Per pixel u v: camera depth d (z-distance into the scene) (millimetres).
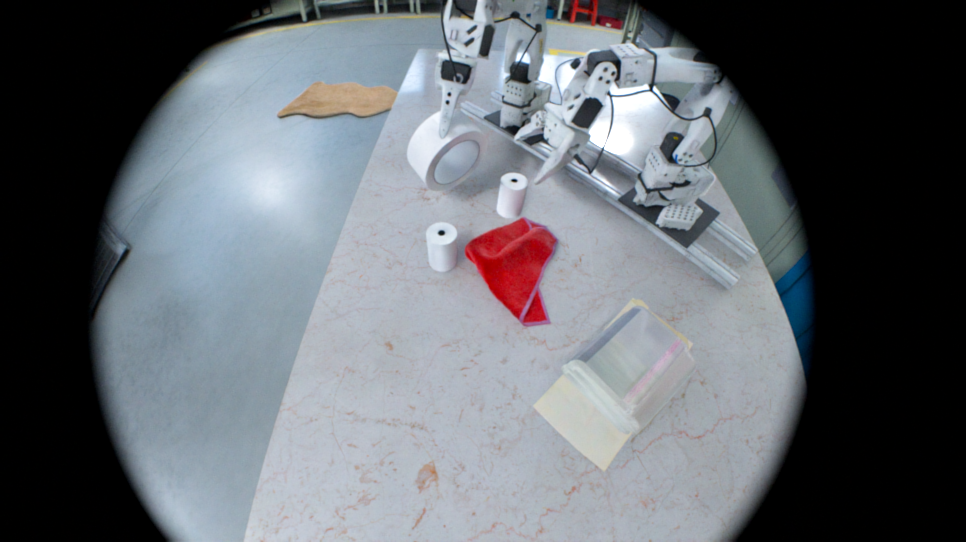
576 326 412
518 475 322
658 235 493
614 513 300
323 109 2159
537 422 350
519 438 342
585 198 542
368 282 451
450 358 390
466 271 460
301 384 374
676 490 308
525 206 530
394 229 504
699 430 339
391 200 540
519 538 292
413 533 295
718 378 371
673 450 330
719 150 1572
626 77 298
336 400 364
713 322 413
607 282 448
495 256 428
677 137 380
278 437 342
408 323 416
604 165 594
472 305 430
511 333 407
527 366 384
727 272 433
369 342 402
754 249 460
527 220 499
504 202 493
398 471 325
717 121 323
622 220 514
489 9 321
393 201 539
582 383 348
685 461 323
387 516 303
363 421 352
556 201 537
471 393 368
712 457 323
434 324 415
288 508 305
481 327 412
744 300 432
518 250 443
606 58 298
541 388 370
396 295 439
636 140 647
